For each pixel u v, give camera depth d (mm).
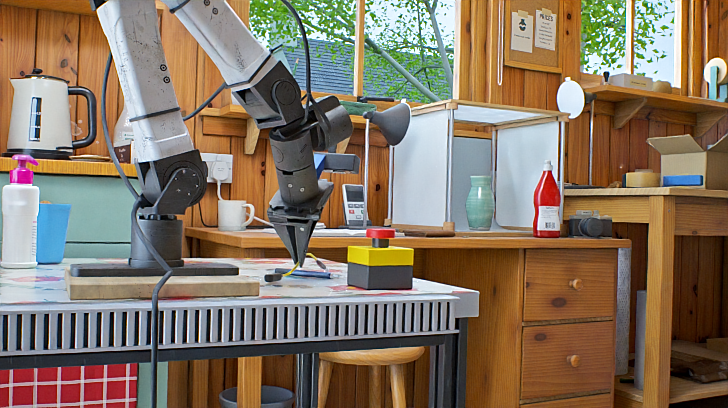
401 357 1777
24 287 825
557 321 1987
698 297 3087
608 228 2092
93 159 1617
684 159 2335
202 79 2109
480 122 2395
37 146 1684
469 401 2113
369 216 2360
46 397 1521
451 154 1944
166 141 842
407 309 847
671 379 2404
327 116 992
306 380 1413
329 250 2225
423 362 2359
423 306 858
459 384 925
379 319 832
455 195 2355
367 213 2248
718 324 3150
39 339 679
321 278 1046
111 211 1635
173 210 838
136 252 841
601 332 2054
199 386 2030
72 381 1542
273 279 957
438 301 864
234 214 1856
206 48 910
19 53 1886
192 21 881
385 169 2386
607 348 2065
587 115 2787
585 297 2025
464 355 928
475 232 1969
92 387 1564
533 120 2239
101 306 715
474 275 2111
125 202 1649
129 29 818
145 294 761
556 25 2700
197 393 2027
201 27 881
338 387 2313
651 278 2135
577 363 1971
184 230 2088
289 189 992
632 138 2899
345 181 2320
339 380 2315
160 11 1908
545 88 2691
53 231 1135
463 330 927
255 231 1872
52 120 1708
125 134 1921
